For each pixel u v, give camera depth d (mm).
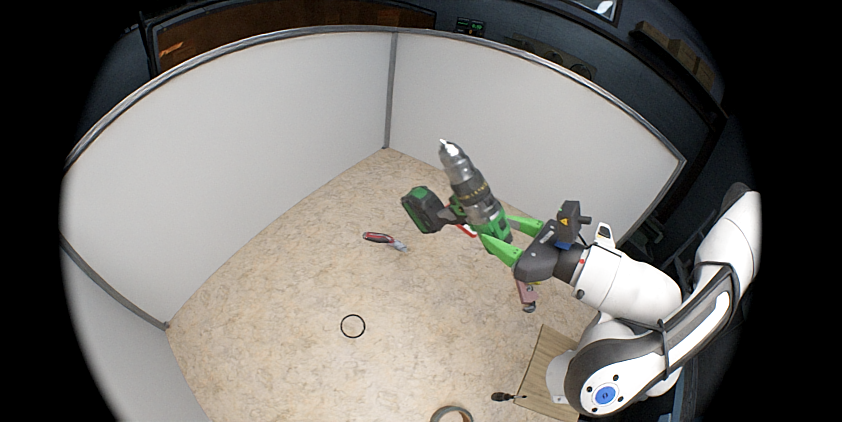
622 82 1116
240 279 574
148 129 200
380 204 861
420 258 716
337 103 723
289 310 545
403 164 1063
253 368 410
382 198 885
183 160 336
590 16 860
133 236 239
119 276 193
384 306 596
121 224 193
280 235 711
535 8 1157
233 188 530
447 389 455
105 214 135
